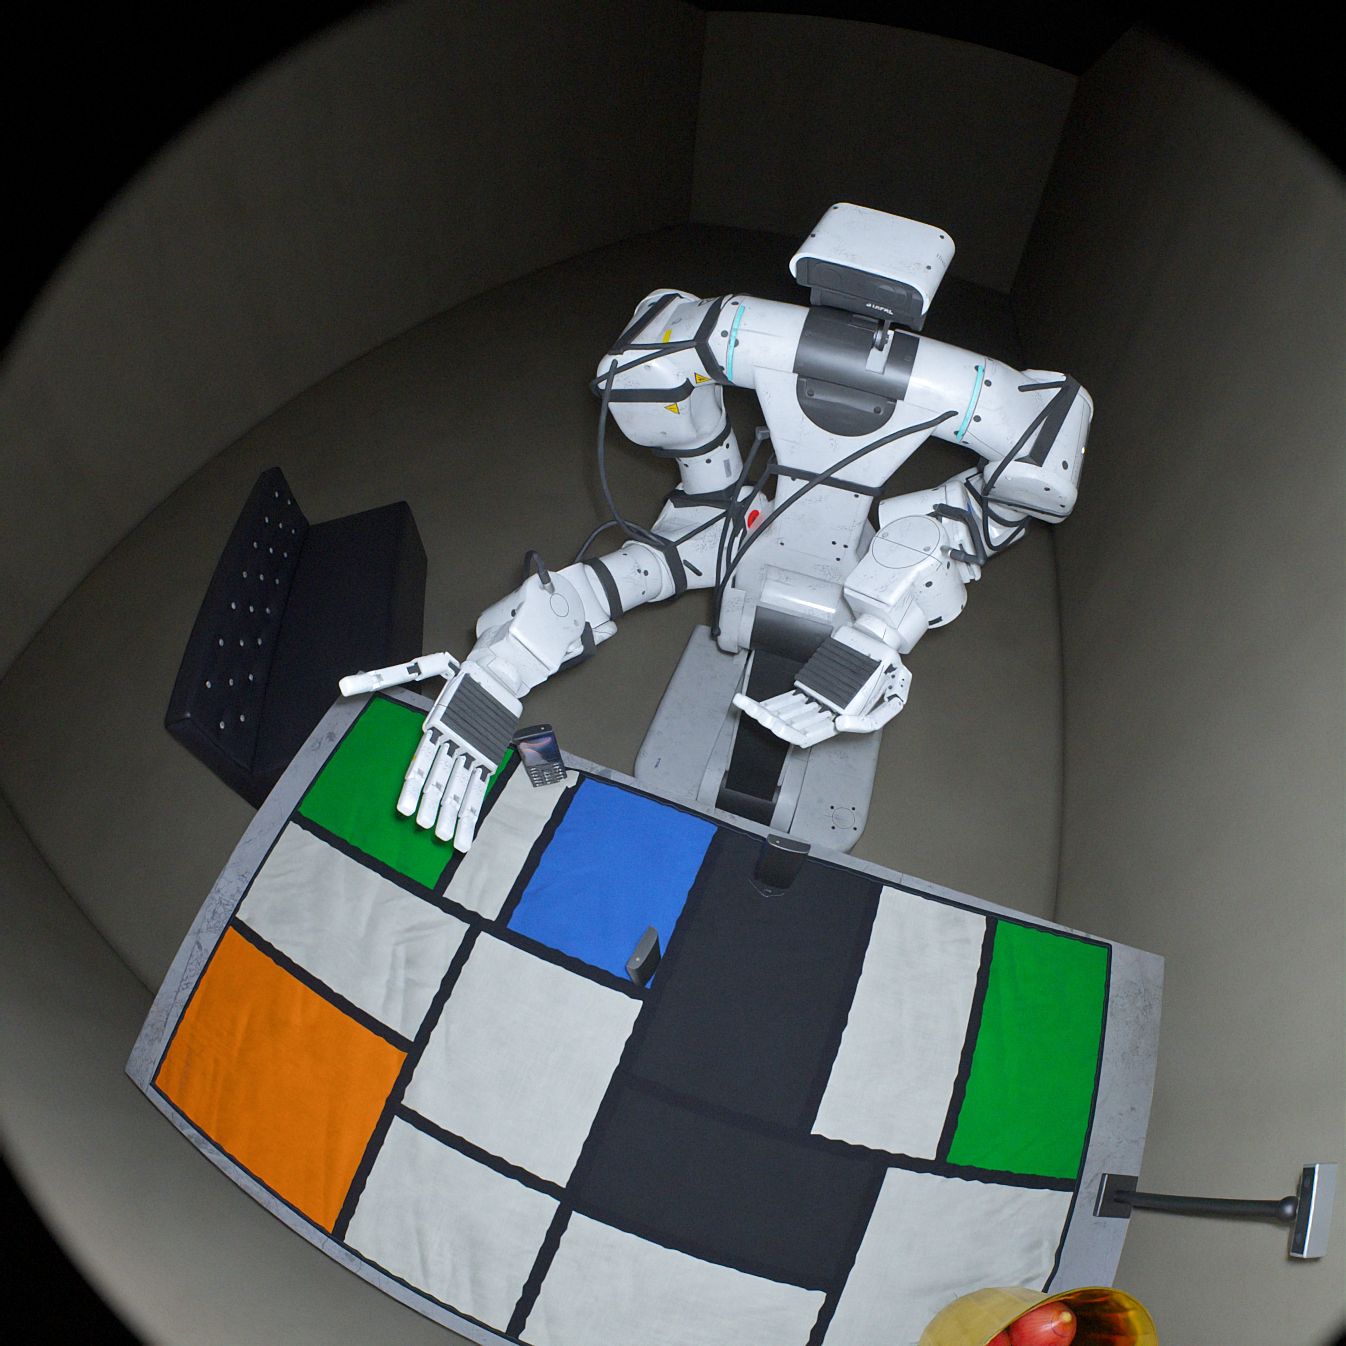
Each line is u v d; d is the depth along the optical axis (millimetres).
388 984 599
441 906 660
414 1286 413
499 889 682
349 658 1349
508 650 524
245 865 641
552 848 718
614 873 711
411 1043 567
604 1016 619
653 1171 531
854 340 465
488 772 513
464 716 489
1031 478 513
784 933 693
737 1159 547
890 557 535
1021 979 681
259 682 1242
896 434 508
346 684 386
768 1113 578
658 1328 431
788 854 628
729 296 481
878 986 667
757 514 776
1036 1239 498
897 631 544
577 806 753
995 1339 376
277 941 597
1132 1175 537
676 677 1366
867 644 560
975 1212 521
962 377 464
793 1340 432
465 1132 525
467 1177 497
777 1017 638
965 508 551
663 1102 574
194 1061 487
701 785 1161
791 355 486
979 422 486
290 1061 523
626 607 698
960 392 471
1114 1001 669
